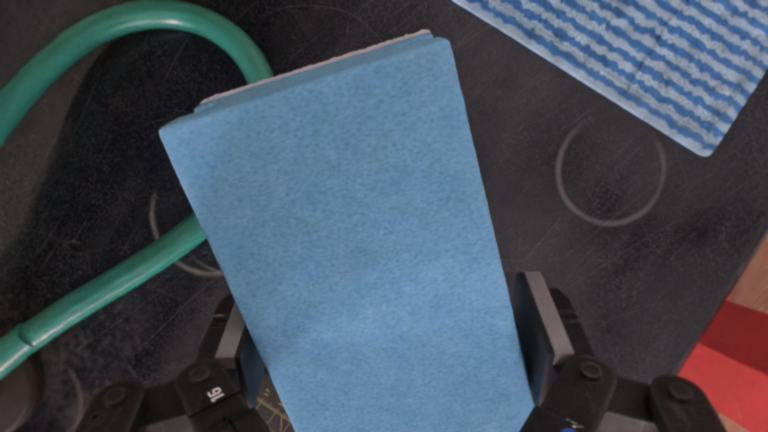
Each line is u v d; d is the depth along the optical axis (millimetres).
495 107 288
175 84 290
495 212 291
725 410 654
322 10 286
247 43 275
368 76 118
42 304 297
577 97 287
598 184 289
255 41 288
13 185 294
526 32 282
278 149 123
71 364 298
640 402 124
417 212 130
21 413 288
